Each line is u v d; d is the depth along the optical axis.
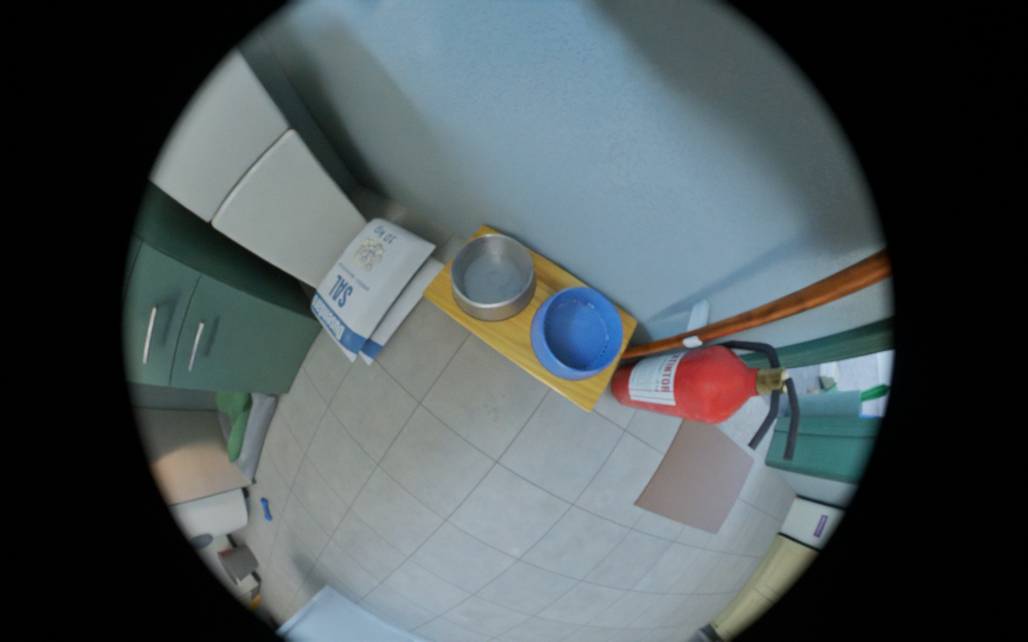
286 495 0.442
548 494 0.507
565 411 0.578
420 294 0.628
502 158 0.319
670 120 0.119
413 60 0.166
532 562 0.428
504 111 0.224
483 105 0.226
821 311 0.088
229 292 0.252
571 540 0.451
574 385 0.417
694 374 0.264
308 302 0.661
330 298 0.475
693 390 0.258
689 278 0.276
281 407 0.562
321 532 0.411
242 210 0.222
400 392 0.596
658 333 0.466
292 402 0.571
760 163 0.078
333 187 0.443
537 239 0.489
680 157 0.147
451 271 0.417
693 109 0.092
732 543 0.316
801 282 0.106
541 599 0.362
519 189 0.372
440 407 0.585
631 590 0.337
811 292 0.070
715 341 0.324
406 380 0.606
